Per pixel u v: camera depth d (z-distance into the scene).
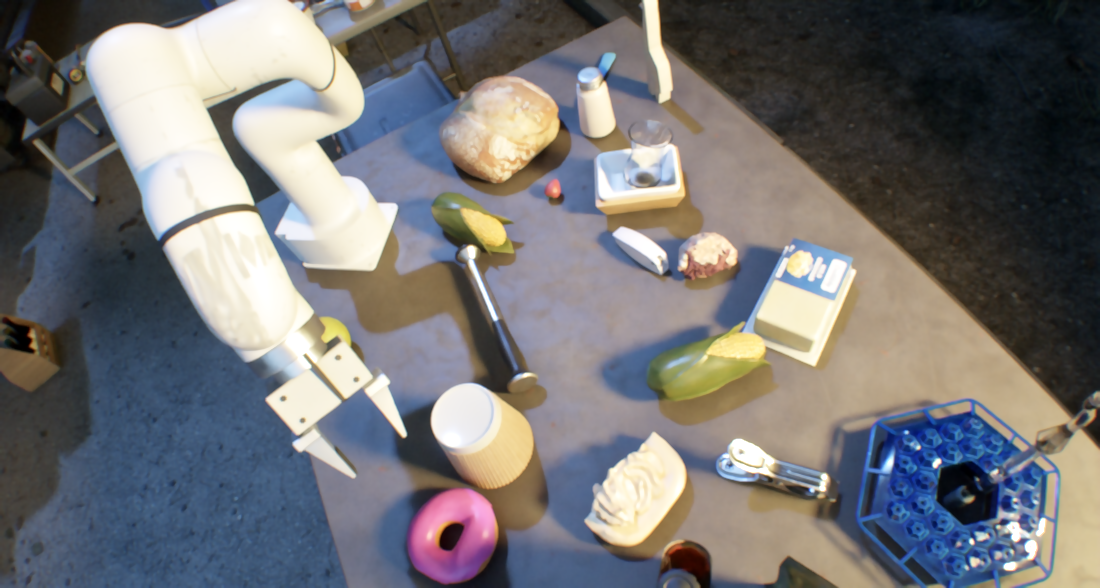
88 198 2.858
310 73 0.586
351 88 0.690
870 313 0.707
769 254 0.780
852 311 0.714
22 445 2.088
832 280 0.697
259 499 1.775
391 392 0.786
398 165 1.024
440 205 0.874
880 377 0.664
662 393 0.669
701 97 0.962
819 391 0.671
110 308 2.376
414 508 0.696
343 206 0.861
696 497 0.638
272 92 0.721
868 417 0.644
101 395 2.133
